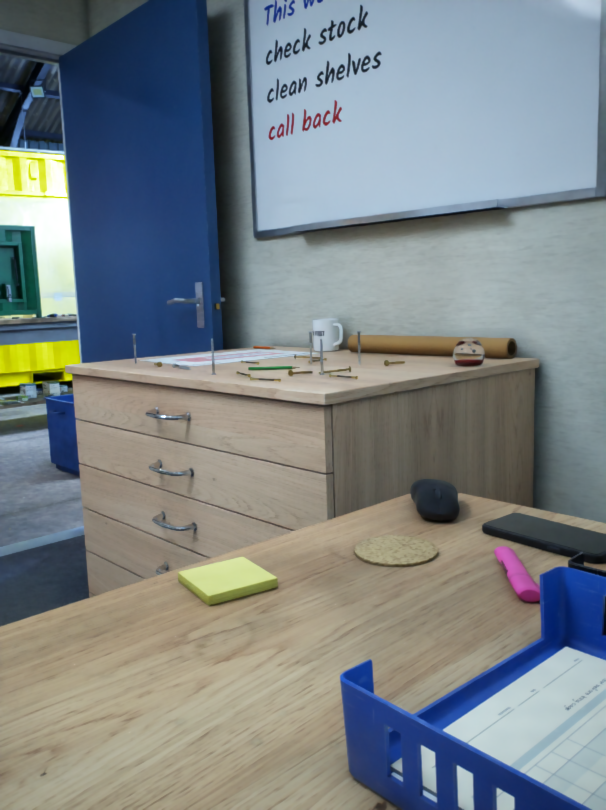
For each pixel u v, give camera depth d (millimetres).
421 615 670
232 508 1534
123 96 2674
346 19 2064
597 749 454
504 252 1806
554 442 1771
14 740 499
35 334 6078
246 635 642
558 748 456
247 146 2454
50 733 506
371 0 1993
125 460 1843
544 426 1785
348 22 2060
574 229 1670
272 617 676
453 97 1844
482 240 1847
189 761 471
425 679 560
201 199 2382
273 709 526
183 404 1620
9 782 456
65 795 442
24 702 546
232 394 1491
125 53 2627
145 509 1800
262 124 2370
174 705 536
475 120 1807
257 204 2436
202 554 1639
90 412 1949
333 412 1311
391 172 2015
